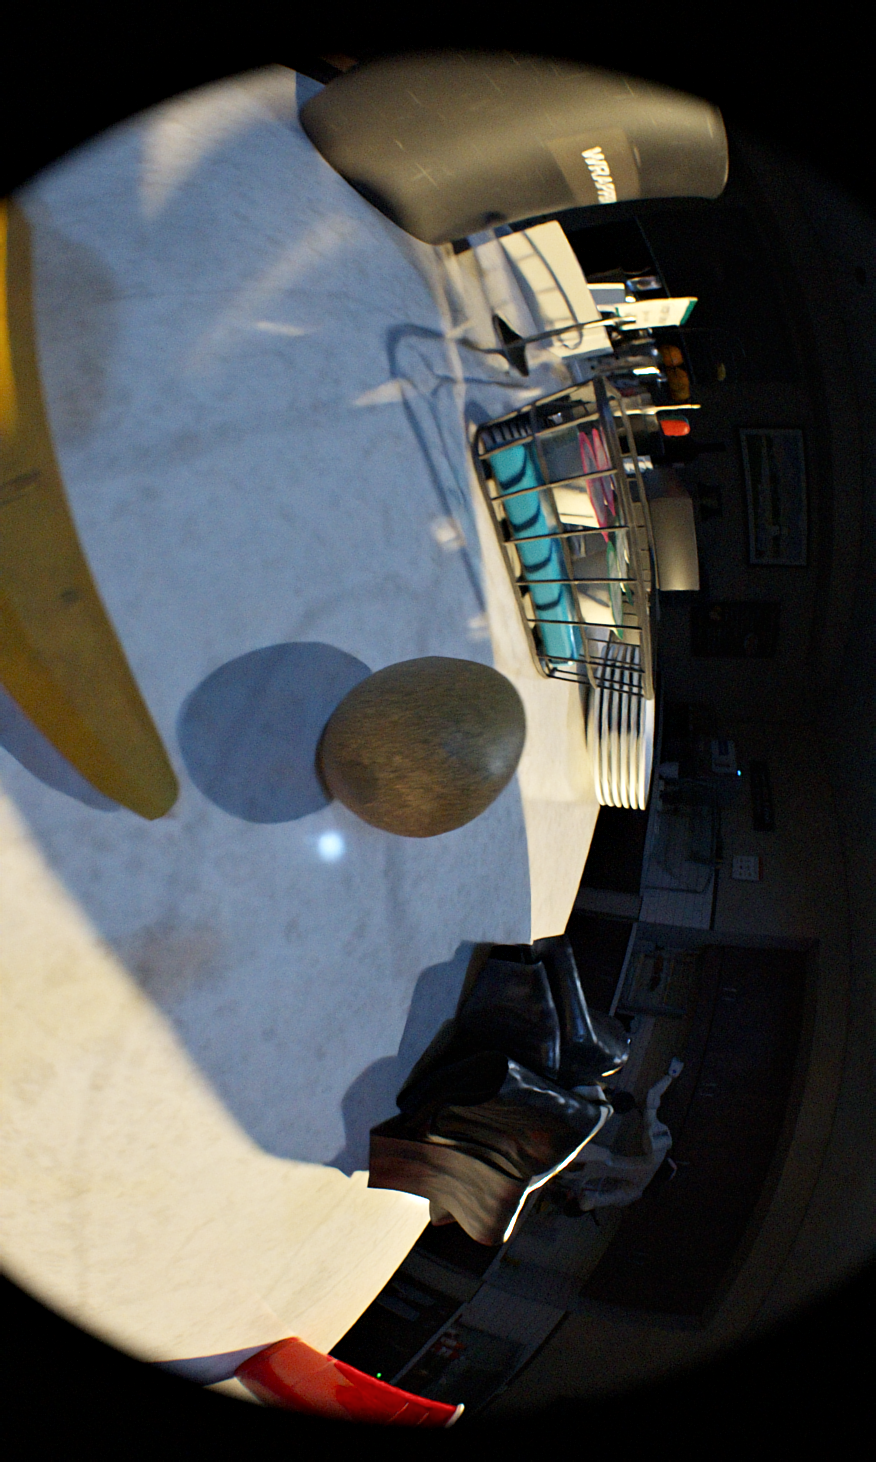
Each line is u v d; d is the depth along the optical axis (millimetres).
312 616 97
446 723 77
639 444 356
